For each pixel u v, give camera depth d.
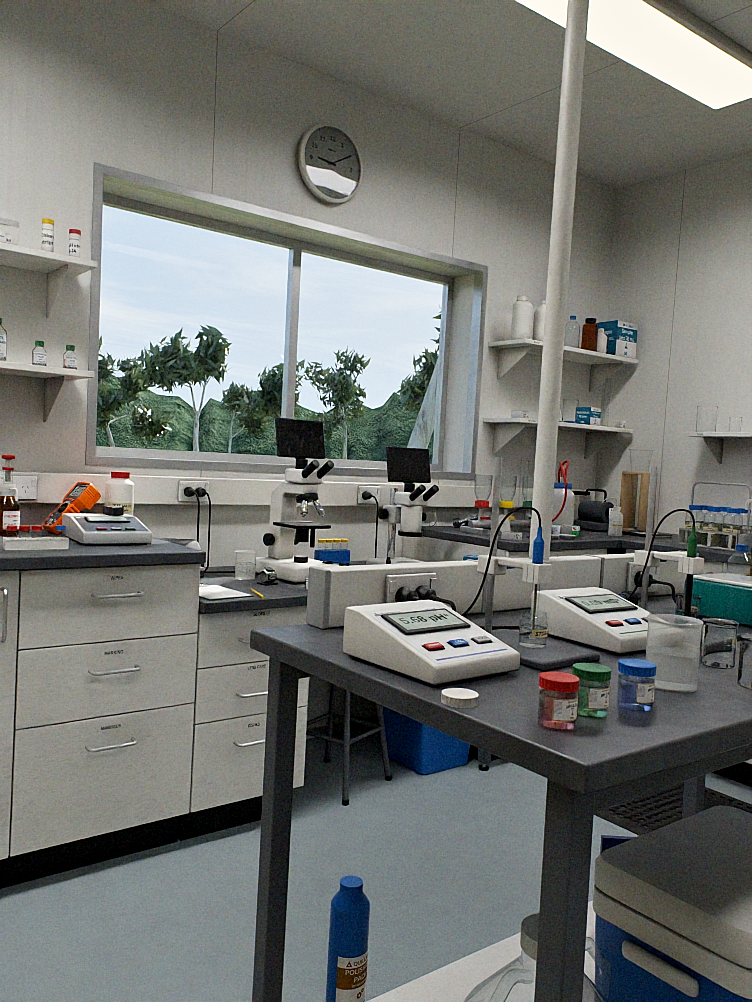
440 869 2.458
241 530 3.243
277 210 3.229
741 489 3.902
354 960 1.405
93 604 2.253
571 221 1.726
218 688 2.505
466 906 2.264
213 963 1.959
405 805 2.893
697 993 1.273
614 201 4.460
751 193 3.883
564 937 0.893
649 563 1.603
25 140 2.664
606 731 0.953
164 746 2.414
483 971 1.686
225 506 3.193
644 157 4.006
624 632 1.363
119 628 2.302
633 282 4.377
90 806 2.295
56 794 2.235
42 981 1.869
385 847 2.575
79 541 2.418
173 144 2.958
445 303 4.072
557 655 1.261
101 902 2.192
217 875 2.356
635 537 3.813
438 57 3.128
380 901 2.264
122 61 2.829
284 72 3.202
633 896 1.366
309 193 3.310
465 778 3.169
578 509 4.122
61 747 2.233
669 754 0.931
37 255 2.485
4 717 2.138
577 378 4.395
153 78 2.897
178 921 2.122
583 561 1.834
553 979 0.904
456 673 1.109
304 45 3.095
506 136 3.832
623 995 1.390
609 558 1.891
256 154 3.157
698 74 3.082
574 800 0.884
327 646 1.296
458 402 4.043
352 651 1.217
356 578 1.454
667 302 4.218
